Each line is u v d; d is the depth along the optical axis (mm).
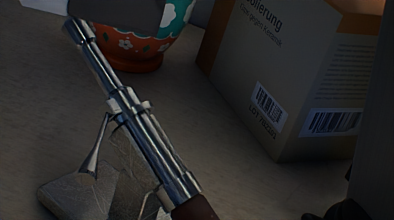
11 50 447
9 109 385
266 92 430
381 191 324
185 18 455
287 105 410
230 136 435
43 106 399
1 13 492
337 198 408
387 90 296
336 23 368
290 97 407
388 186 316
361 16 370
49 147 364
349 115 424
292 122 405
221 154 412
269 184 399
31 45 462
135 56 462
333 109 413
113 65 465
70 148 369
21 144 359
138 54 459
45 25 497
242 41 456
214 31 491
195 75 500
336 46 376
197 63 516
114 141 289
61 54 464
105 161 351
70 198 316
